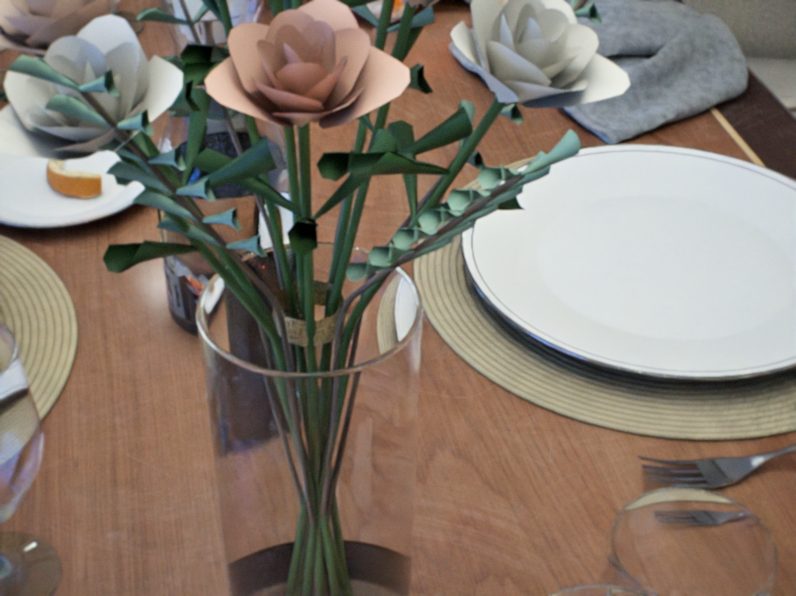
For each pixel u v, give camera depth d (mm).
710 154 1152
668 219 1096
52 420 910
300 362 636
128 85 457
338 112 470
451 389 939
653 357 940
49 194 1124
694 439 899
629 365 925
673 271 1038
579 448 893
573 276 1031
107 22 463
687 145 1212
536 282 1021
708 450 892
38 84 450
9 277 1035
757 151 1204
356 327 620
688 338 971
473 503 851
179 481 864
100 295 1023
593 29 1296
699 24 1293
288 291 618
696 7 1927
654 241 1070
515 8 491
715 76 1275
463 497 855
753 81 1311
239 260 534
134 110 439
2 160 1161
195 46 540
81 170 1155
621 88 483
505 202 518
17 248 1066
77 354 966
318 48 462
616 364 925
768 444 898
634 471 876
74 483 862
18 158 1168
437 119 1245
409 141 569
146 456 883
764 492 862
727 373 919
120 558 812
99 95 443
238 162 489
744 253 1058
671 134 1227
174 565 808
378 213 1117
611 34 1284
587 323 980
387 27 591
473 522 838
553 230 1081
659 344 961
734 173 1134
